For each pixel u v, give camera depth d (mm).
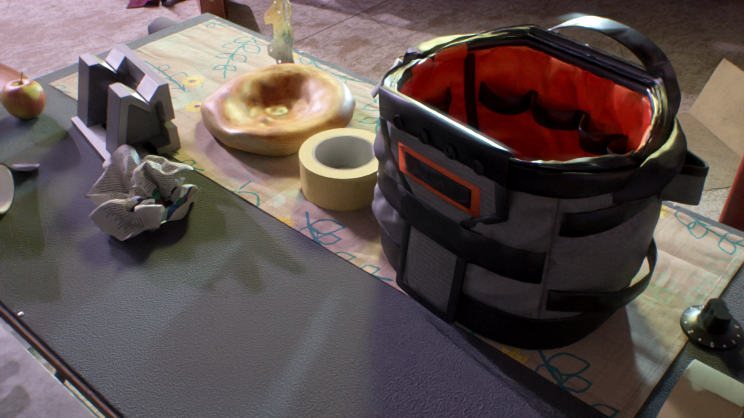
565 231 629
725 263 836
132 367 721
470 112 859
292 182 961
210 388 701
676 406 564
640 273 822
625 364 720
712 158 2477
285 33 1195
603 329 757
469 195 647
